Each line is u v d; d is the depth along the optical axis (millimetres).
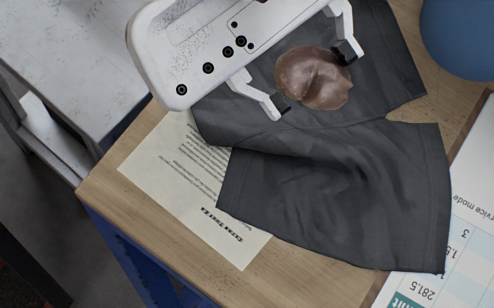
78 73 1250
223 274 1013
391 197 1020
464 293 994
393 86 1072
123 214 1037
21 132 1838
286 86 742
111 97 1238
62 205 1935
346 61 747
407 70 1078
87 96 1240
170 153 1057
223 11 717
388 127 1057
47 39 1267
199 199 1039
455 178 1033
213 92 1076
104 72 1250
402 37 1090
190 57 712
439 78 1076
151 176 1049
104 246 1906
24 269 1448
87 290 1879
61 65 1255
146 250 1047
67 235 1915
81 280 1885
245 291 1007
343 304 999
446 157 1042
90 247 1906
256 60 1087
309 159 1047
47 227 1922
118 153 1059
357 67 1081
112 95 1239
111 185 1048
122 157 1058
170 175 1049
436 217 1018
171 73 709
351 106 1066
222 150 1056
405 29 1096
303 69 746
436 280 999
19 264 1421
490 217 1019
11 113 1800
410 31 1095
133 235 1030
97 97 1239
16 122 1823
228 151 1056
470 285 996
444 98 1068
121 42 1262
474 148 1043
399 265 1003
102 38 1265
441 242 1010
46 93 1243
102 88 1242
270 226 1026
